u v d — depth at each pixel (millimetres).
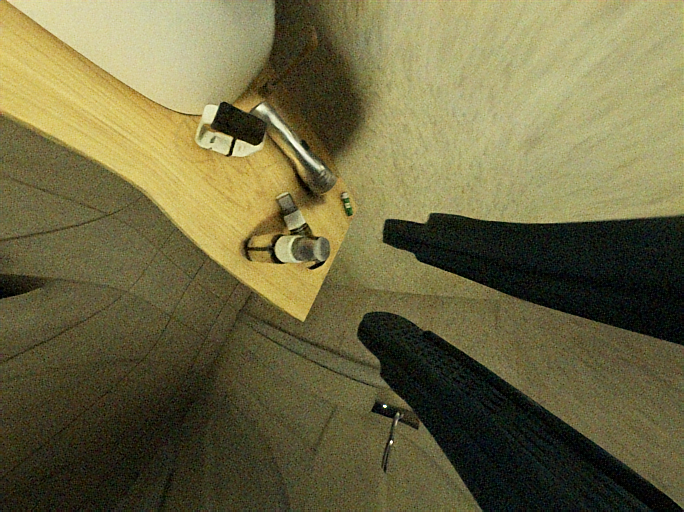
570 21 135
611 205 200
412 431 350
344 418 455
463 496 295
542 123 162
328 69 194
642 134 163
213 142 159
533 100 154
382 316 90
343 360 592
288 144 224
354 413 455
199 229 168
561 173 185
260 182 224
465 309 496
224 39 100
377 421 406
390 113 226
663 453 275
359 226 477
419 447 332
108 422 582
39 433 522
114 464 612
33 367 496
